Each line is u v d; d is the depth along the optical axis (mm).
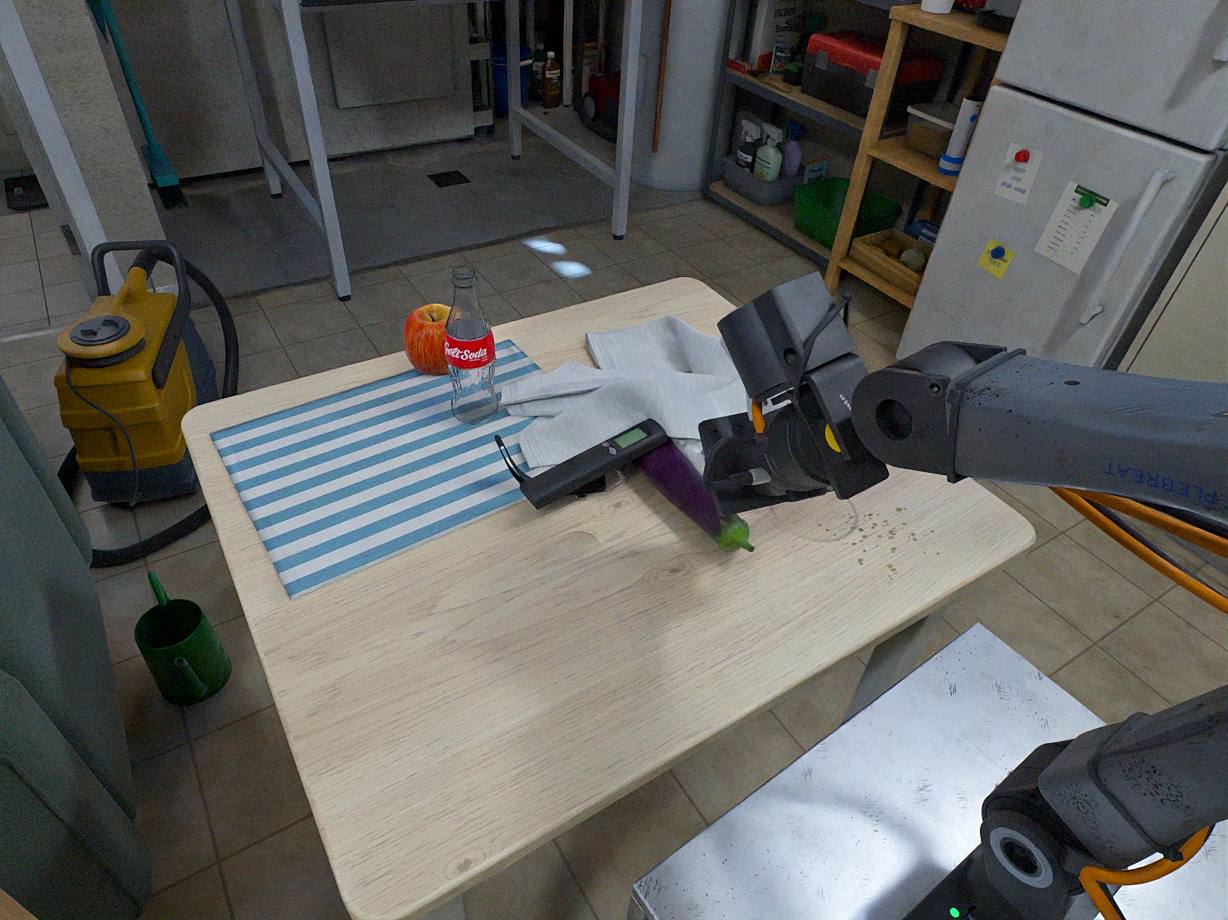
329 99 3096
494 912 1162
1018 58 1721
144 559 1628
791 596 696
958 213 1964
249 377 2118
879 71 2180
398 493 764
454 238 2804
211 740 1339
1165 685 1529
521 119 3208
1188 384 342
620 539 737
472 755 568
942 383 391
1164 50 1488
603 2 3638
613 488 778
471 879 510
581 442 813
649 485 795
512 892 1184
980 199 1902
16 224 2705
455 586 684
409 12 3038
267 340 2256
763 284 2670
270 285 2488
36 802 785
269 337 2268
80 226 2074
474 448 821
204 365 1909
